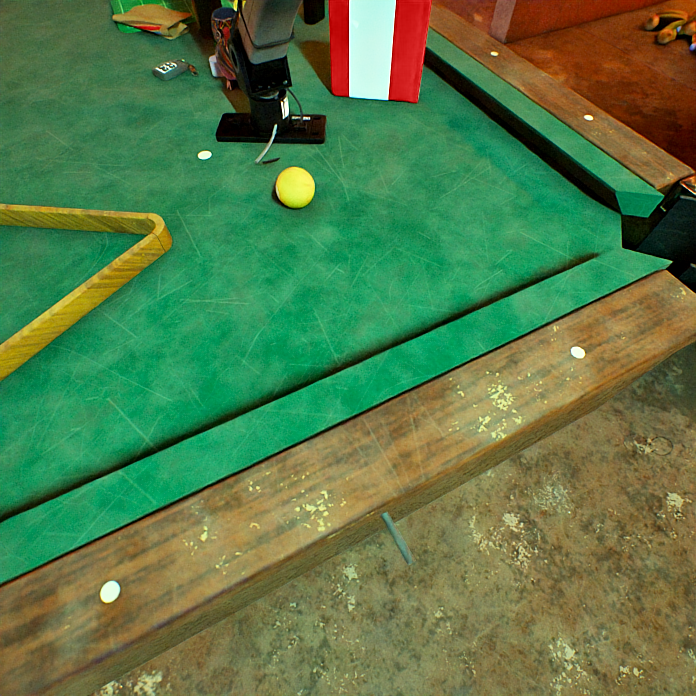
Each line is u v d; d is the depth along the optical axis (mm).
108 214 566
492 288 539
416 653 948
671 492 1137
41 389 462
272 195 636
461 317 515
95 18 966
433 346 446
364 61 726
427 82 815
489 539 1074
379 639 962
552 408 407
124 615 316
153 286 541
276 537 345
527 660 941
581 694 909
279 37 566
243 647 953
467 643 958
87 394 459
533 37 2584
